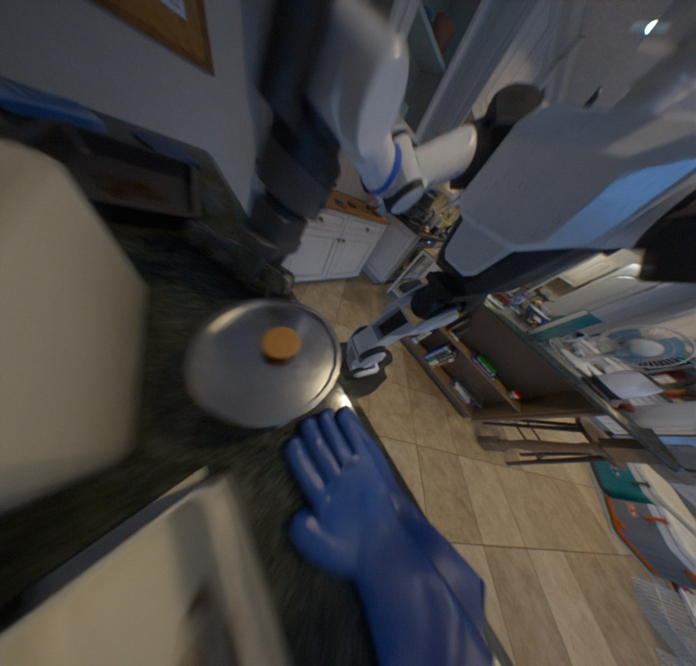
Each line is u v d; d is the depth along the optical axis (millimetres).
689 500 2253
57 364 98
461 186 416
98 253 149
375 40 108
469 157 337
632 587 1203
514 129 272
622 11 978
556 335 1014
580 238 228
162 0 561
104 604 103
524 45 1082
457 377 1606
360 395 1039
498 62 1088
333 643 128
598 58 1217
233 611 118
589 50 1209
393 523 174
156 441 152
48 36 522
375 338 654
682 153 165
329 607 137
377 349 673
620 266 3705
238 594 89
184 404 175
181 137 806
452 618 150
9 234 88
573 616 935
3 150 118
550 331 982
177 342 207
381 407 1229
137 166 380
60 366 100
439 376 1573
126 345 162
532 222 255
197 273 280
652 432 862
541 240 249
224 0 616
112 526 120
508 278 326
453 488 1089
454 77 1244
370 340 676
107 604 103
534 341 983
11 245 88
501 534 1040
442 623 146
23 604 95
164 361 190
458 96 1269
